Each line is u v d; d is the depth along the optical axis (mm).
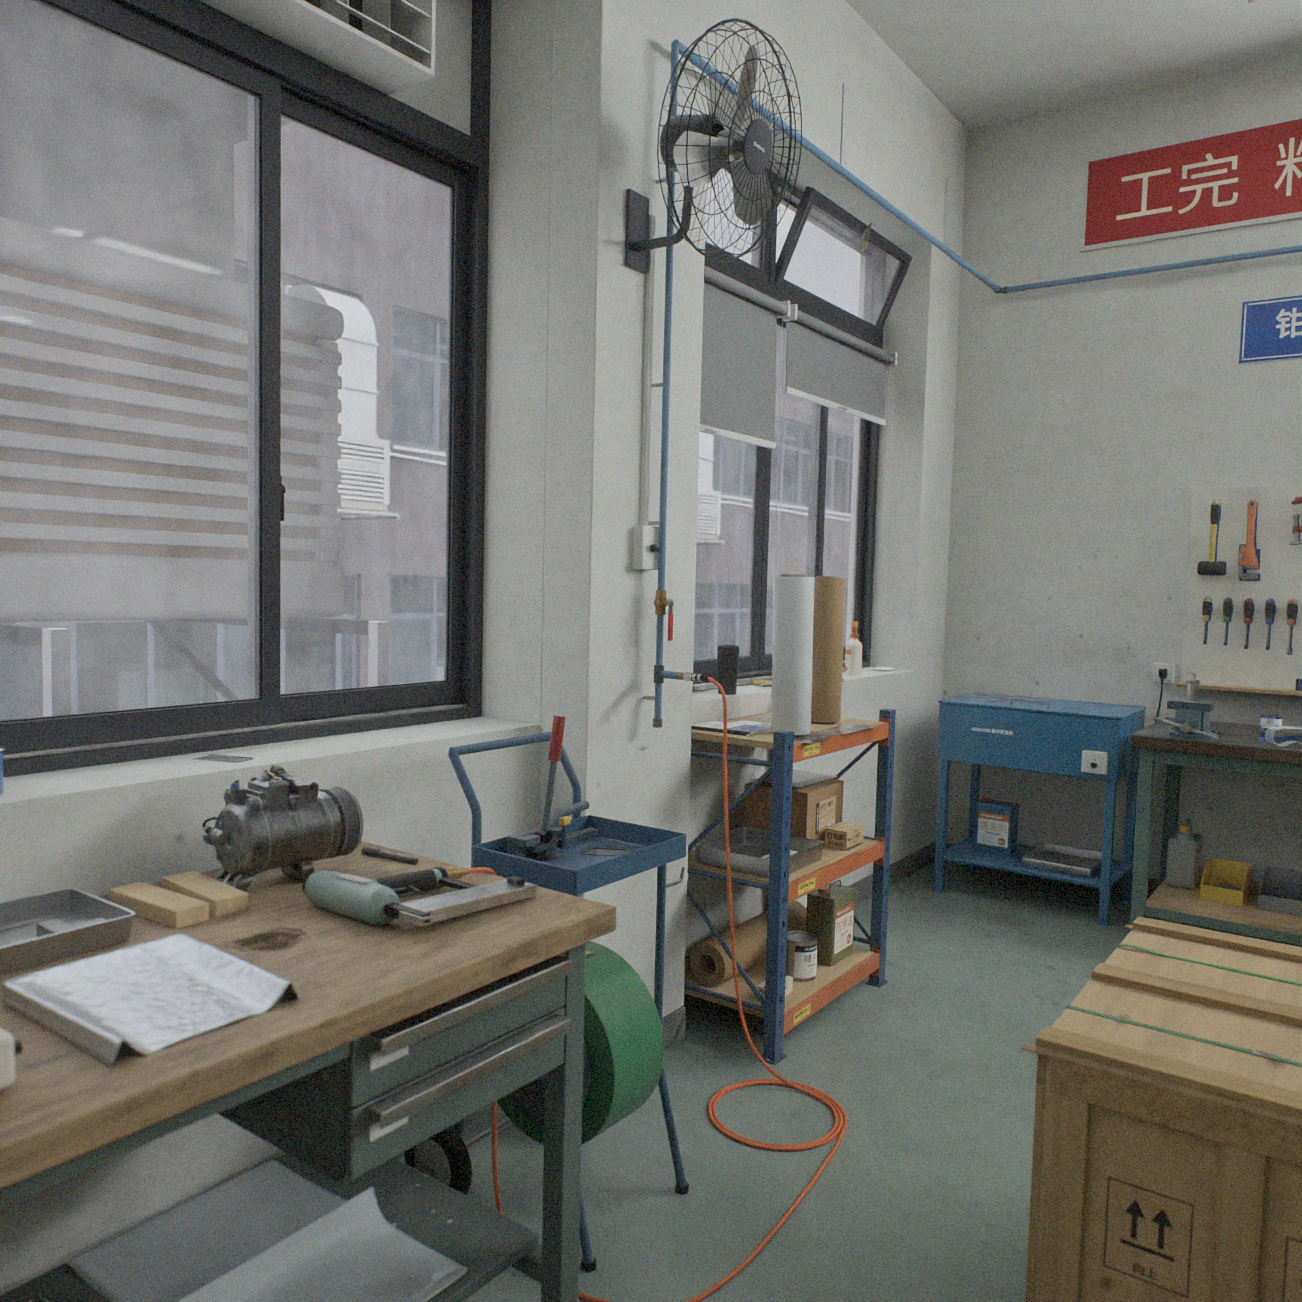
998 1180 2482
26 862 1785
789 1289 2080
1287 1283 1513
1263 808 4502
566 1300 1880
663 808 3050
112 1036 1246
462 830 2622
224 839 1904
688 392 3027
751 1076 2973
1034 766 4517
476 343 2866
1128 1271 1642
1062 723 4441
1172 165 4592
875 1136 2666
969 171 5136
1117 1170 1645
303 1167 2140
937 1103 2844
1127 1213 1639
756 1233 2256
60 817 1827
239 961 1494
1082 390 4868
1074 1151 1668
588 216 2669
